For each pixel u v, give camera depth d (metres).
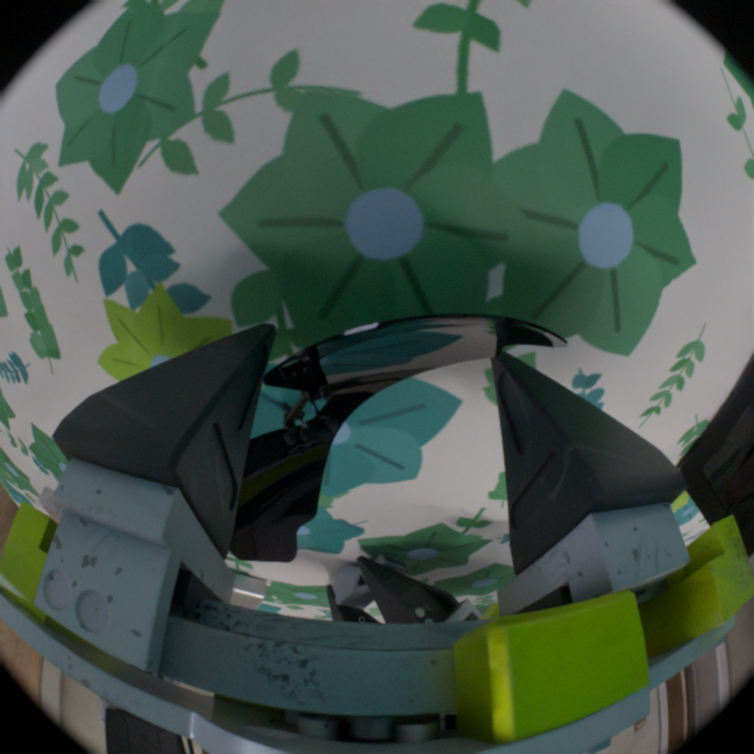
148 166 0.066
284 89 0.058
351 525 0.171
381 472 0.142
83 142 0.055
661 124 0.054
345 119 0.064
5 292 0.080
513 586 0.064
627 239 0.079
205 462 0.051
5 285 0.078
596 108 0.056
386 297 0.094
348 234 0.083
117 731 0.077
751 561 1.032
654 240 0.078
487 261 0.087
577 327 0.099
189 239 0.081
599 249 0.082
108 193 0.068
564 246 0.083
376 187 0.075
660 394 0.117
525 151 0.067
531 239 0.082
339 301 0.094
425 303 0.095
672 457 0.149
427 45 0.051
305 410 0.120
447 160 0.070
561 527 0.053
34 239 0.070
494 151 0.068
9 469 0.181
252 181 0.072
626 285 0.088
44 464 0.160
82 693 0.224
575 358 0.106
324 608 0.291
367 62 0.055
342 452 0.134
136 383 0.054
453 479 0.146
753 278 0.078
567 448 0.056
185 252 0.083
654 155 0.061
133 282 0.087
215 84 0.054
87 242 0.076
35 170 0.054
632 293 0.090
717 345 0.100
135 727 0.096
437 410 0.120
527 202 0.076
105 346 0.101
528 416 0.073
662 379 0.112
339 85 0.058
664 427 0.131
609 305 0.093
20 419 0.131
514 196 0.075
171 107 0.056
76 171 0.060
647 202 0.071
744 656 0.564
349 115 0.064
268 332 0.088
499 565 0.219
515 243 0.083
